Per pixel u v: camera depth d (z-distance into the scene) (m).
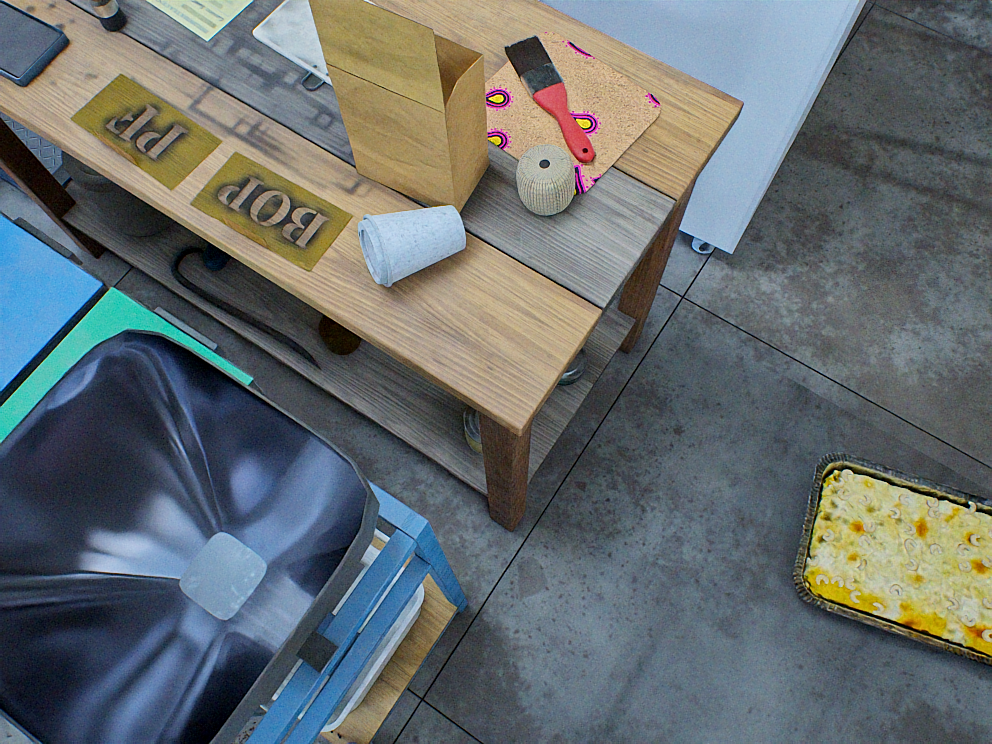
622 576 1.709
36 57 1.186
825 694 1.622
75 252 2.007
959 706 1.611
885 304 1.924
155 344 0.819
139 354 0.837
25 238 1.291
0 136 1.597
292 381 1.877
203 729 0.751
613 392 1.856
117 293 1.254
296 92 1.177
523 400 1.003
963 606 1.628
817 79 1.355
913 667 1.637
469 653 1.659
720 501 1.762
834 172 2.057
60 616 0.819
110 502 0.863
